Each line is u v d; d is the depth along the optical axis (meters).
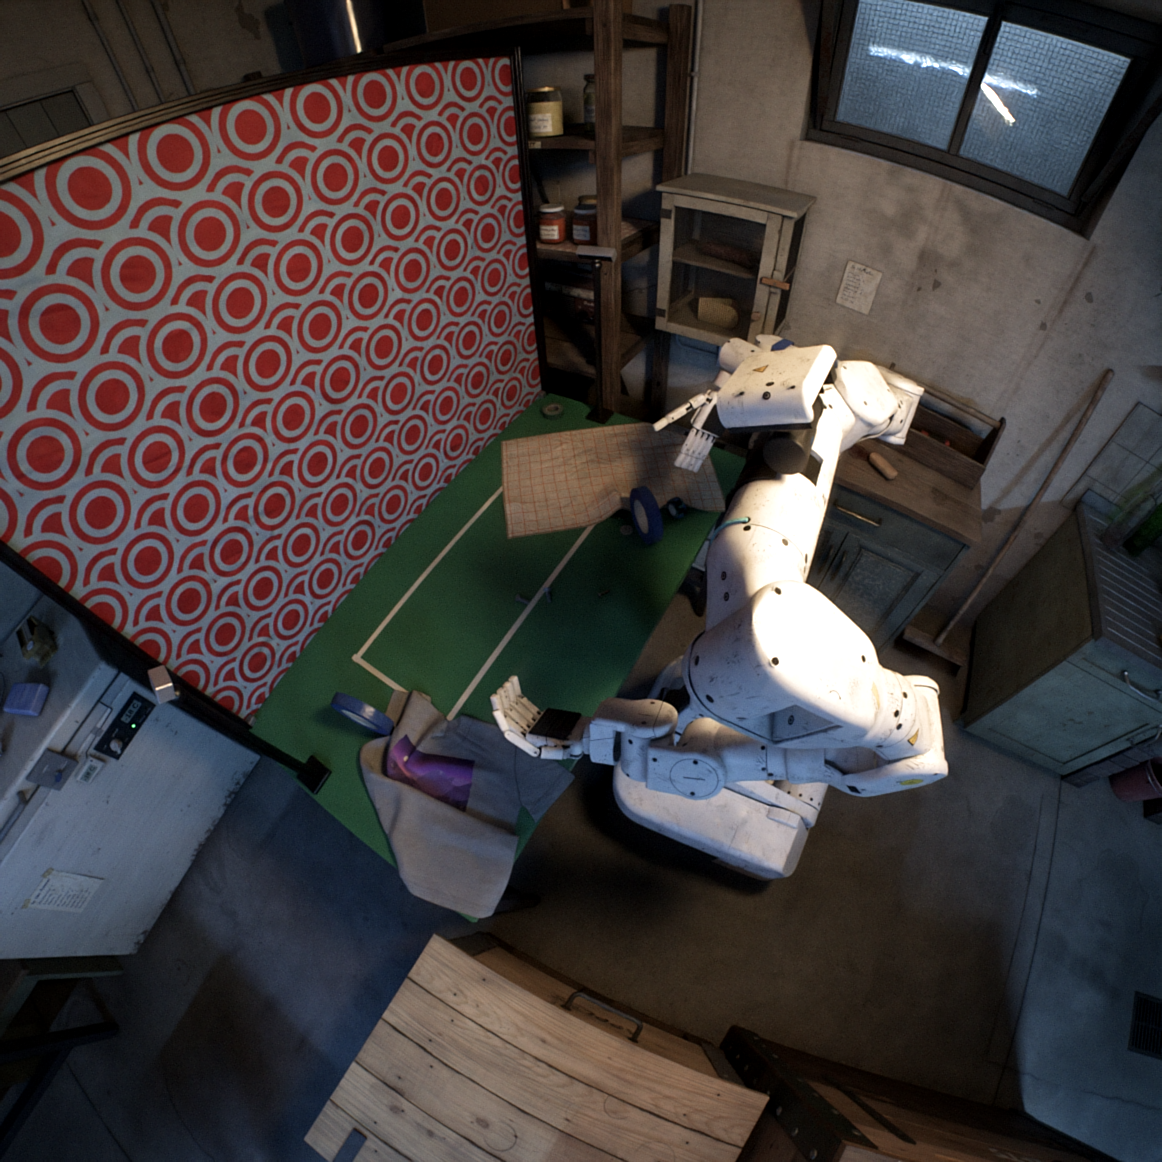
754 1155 0.618
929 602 1.985
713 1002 1.229
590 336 1.536
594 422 1.416
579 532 1.192
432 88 0.602
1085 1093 0.868
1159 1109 0.773
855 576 1.544
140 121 0.298
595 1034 0.788
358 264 0.717
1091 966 1.109
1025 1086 0.928
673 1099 0.704
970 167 0.825
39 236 0.281
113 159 0.304
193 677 0.746
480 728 0.932
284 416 0.745
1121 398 0.942
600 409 1.399
